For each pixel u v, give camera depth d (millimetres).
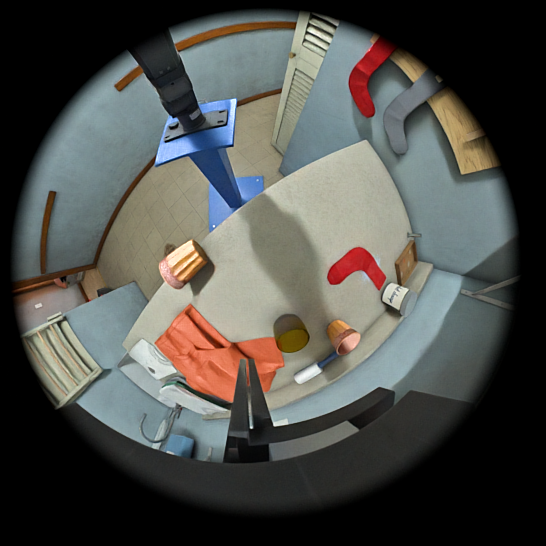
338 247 325
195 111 144
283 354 375
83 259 721
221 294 324
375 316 388
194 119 164
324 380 340
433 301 227
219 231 297
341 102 196
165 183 1008
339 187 297
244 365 70
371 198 307
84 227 558
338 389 290
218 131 212
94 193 481
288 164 885
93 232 727
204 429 305
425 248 306
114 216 939
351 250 326
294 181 288
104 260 1045
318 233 315
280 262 321
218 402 387
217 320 336
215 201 1098
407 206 308
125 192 870
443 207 154
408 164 194
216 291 321
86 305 418
